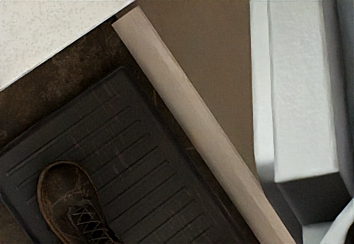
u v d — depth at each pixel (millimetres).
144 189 1498
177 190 1517
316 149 64
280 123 67
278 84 69
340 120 69
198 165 1537
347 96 76
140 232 1491
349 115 74
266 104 70
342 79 75
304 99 67
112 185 1479
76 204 1397
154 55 1416
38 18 544
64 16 549
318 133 65
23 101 1442
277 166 65
